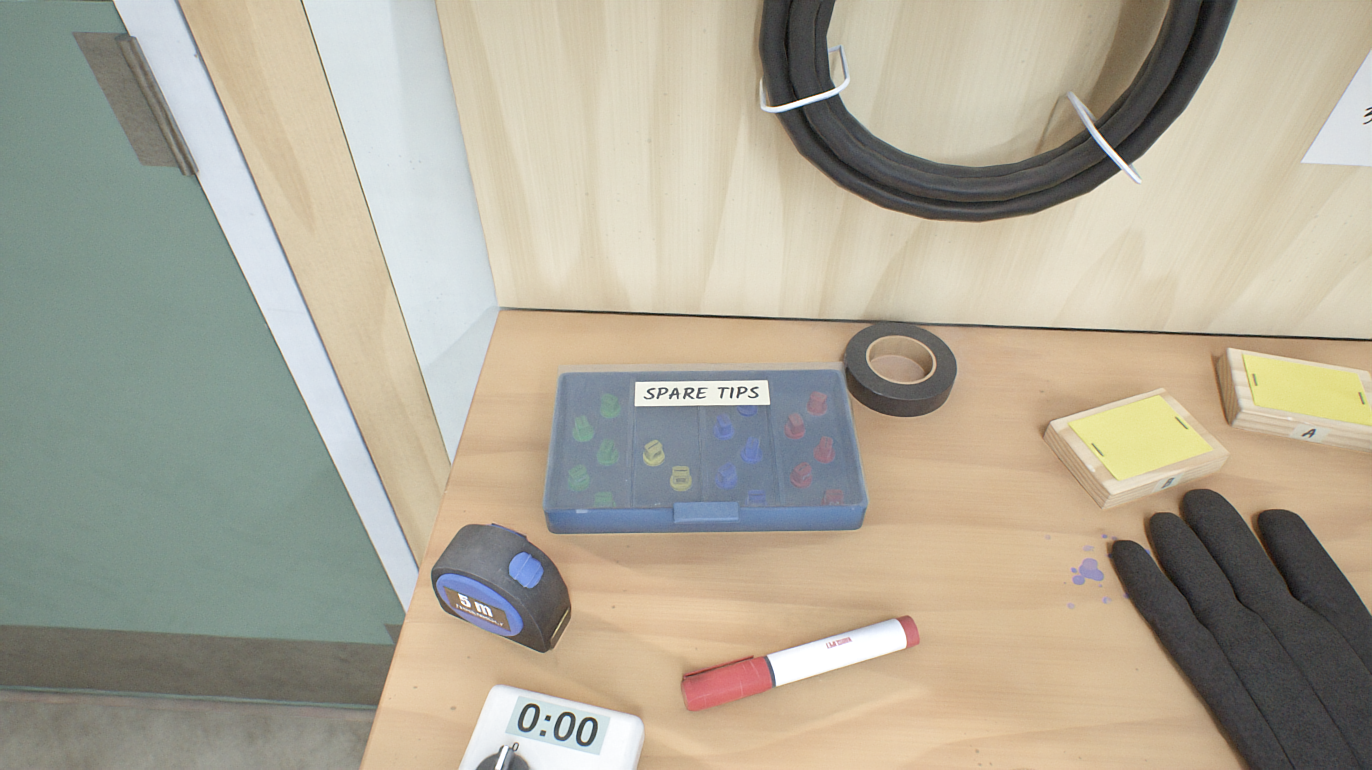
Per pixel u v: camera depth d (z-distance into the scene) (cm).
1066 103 53.8
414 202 64.4
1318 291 63.3
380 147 61.1
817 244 62.7
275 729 134.8
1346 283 62.6
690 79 54.0
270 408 83.1
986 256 62.7
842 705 46.8
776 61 47.2
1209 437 57.3
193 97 58.8
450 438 84.8
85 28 56.0
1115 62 51.7
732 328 67.4
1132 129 48.3
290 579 107.2
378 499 92.6
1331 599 49.3
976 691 47.3
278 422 84.6
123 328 76.2
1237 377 61.0
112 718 136.1
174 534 100.9
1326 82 51.9
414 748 45.3
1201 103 53.3
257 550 102.5
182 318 74.9
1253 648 46.7
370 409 82.2
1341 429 57.9
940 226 61.0
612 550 53.5
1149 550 53.5
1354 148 54.8
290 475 91.0
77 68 58.1
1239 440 59.5
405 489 91.5
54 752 132.5
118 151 62.8
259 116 59.9
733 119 55.8
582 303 68.2
